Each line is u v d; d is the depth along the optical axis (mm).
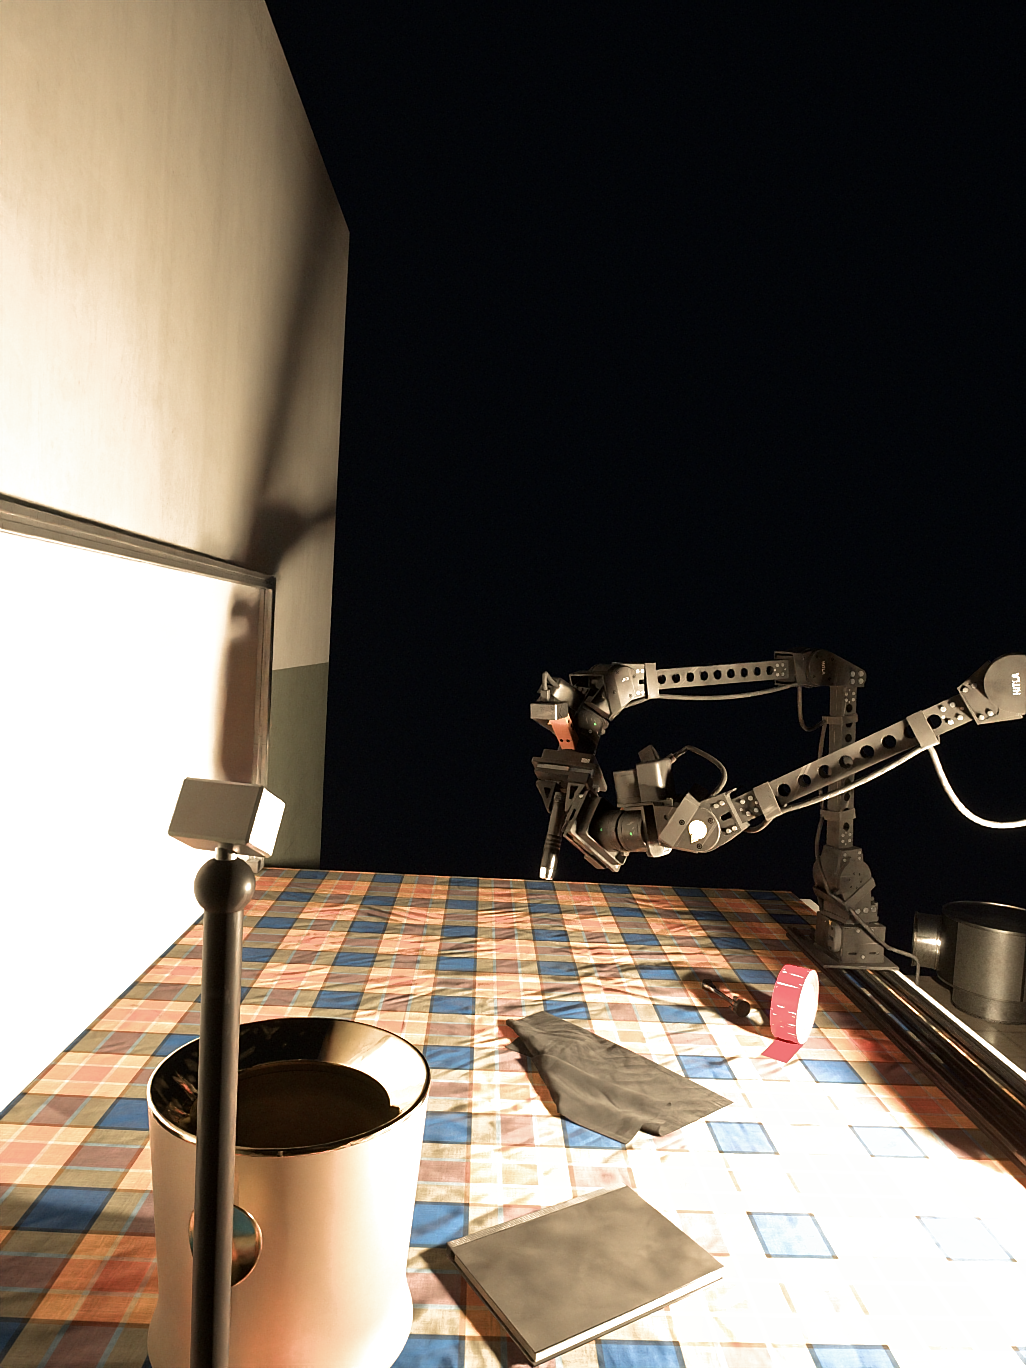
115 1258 804
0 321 1153
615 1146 1037
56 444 1319
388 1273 700
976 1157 1049
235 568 1776
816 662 1554
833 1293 811
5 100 1130
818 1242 882
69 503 1369
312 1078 823
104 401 1468
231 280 2086
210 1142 419
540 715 1308
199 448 1937
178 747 1586
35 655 1061
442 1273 812
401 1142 688
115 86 1433
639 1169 993
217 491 2076
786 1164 1017
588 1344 737
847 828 1655
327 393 3259
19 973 1060
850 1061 1287
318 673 3384
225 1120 421
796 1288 816
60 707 1132
